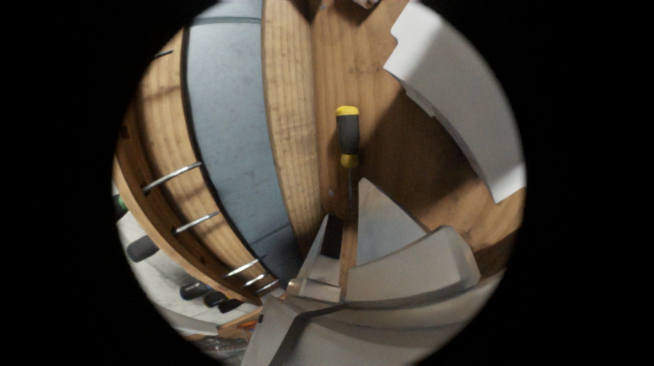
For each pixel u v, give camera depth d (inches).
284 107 6.68
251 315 12.04
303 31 4.64
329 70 5.80
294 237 12.57
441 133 3.23
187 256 3.62
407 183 5.22
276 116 6.60
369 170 6.79
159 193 3.14
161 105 2.19
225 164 6.44
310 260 2.64
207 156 5.49
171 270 4.22
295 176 9.22
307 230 12.64
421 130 3.86
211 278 4.56
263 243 10.53
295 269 16.16
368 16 2.38
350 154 6.25
